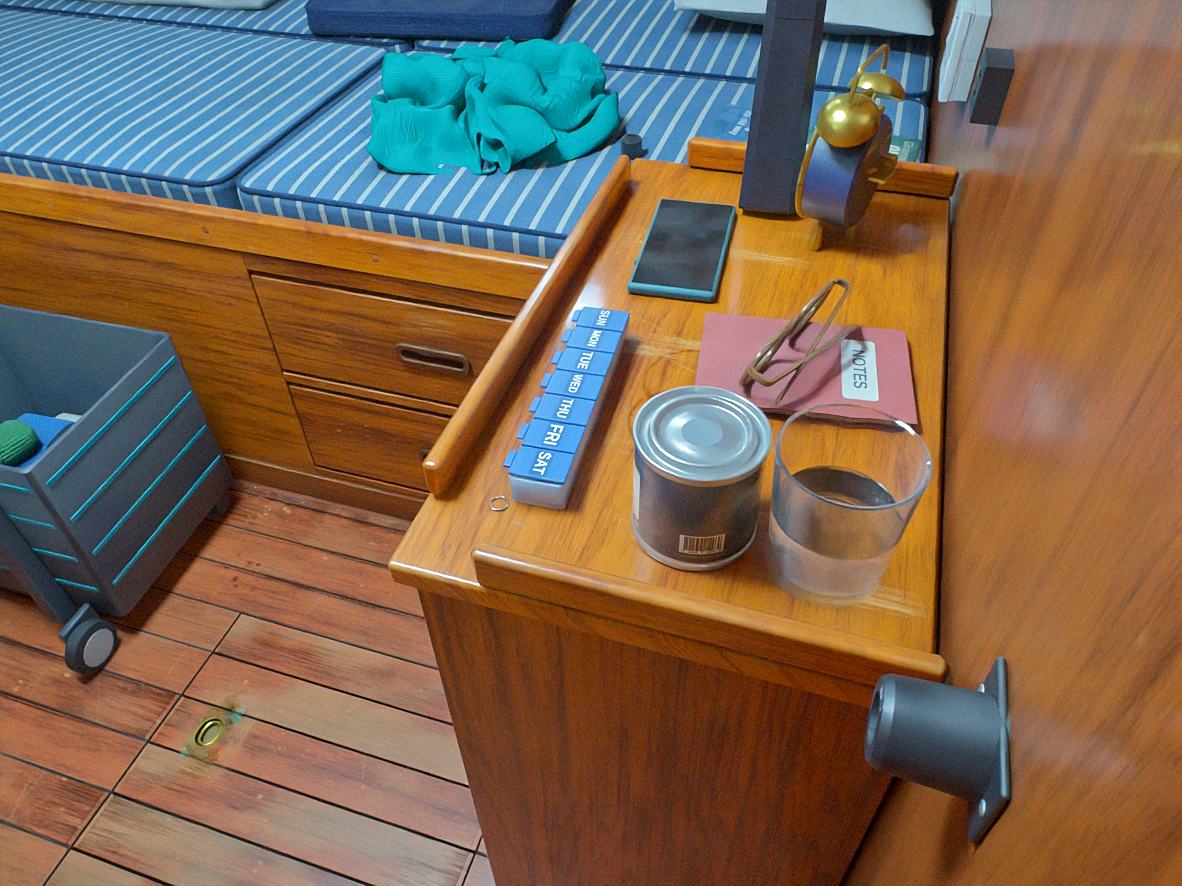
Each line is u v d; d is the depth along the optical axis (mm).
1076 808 243
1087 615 265
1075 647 269
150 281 1282
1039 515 335
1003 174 573
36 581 1214
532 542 516
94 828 1112
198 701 1242
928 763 321
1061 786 257
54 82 1388
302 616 1343
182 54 1471
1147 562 230
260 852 1086
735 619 440
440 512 535
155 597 1376
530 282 1055
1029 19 597
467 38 1505
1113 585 249
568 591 465
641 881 738
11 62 1456
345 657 1289
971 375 539
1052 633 293
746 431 472
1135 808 208
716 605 444
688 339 657
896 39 1470
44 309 1412
